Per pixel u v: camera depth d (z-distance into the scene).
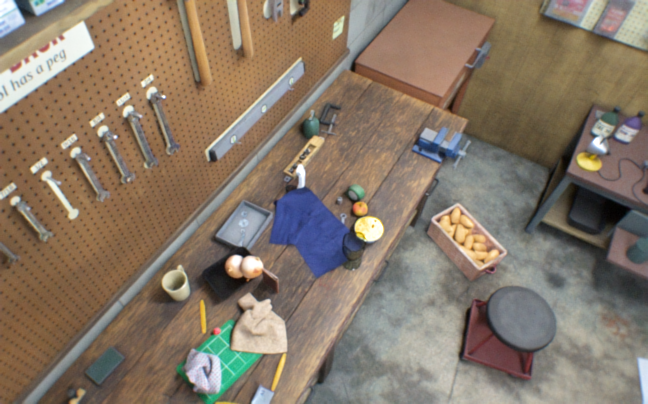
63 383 1.547
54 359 1.463
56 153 1.123
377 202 2.020
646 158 2.616
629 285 2.857
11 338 1.267
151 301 1.721
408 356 2.550
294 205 1.988
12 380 1.345
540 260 2.930
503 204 3.165
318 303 1.742
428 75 2.455
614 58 2.607
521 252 2.957
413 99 2.401
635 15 2.383
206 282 1.772
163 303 1.719
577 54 2.699
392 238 1.918
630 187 2.492
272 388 1.561
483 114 3.323
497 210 3.134
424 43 2.606
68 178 1.190
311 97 2.315
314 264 1.831
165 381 1.565
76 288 1.410
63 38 1.002
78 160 1.168
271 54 1.770
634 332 2.686
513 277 2.854
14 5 0.674
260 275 1.797
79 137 1.162
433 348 2.582
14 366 1.326
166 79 1.336
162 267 1.801
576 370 2.549
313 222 1.936
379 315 2.675
